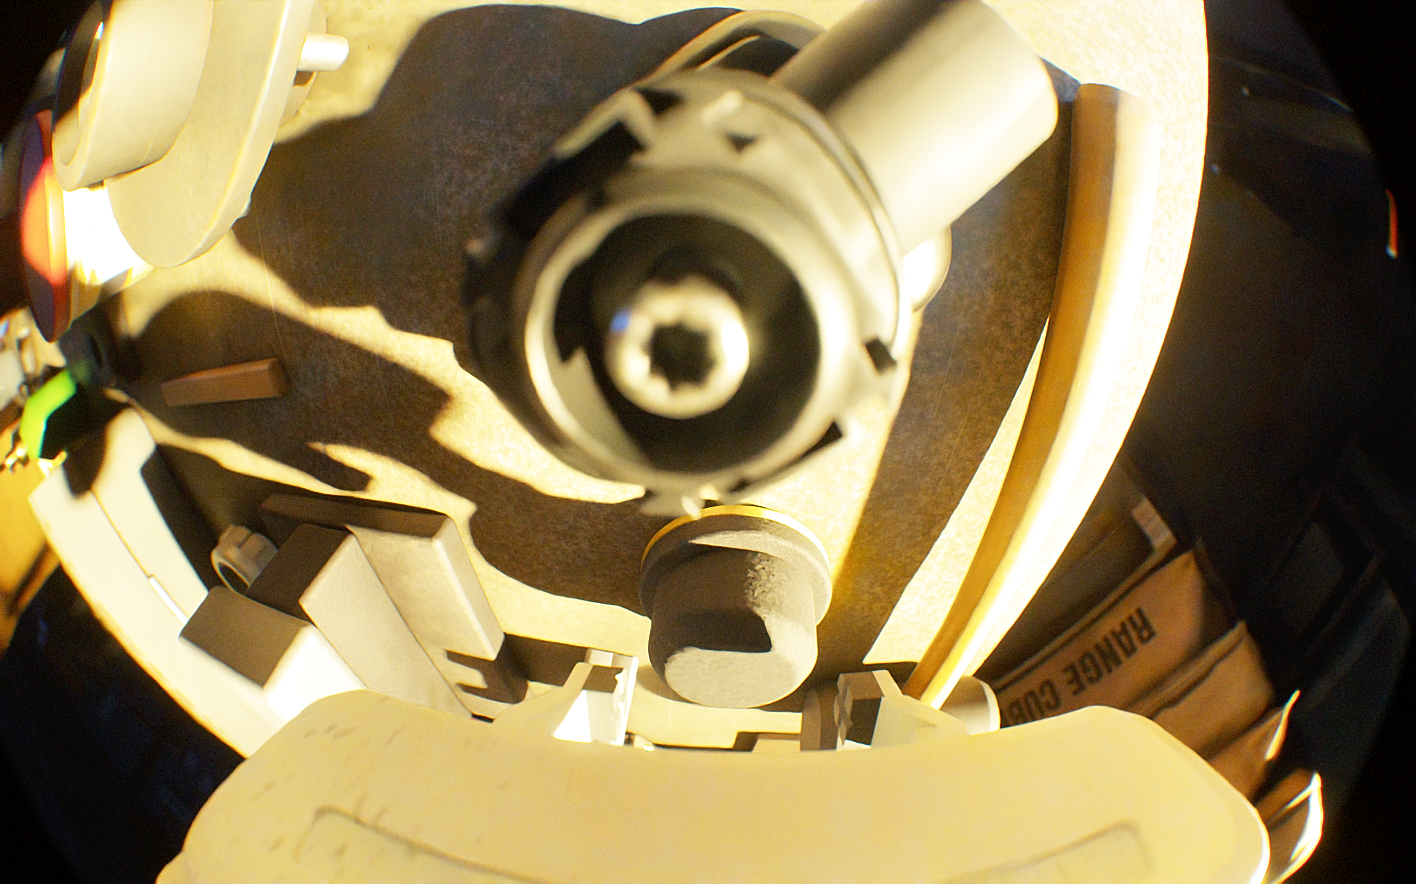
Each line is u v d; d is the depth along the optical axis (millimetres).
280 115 70
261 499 221
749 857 55
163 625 192
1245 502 1002
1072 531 173
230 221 83
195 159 65
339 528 190
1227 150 395
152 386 184
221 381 163
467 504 196
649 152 54
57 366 192
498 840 55
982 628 164
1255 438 861
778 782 73
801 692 254
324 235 133
